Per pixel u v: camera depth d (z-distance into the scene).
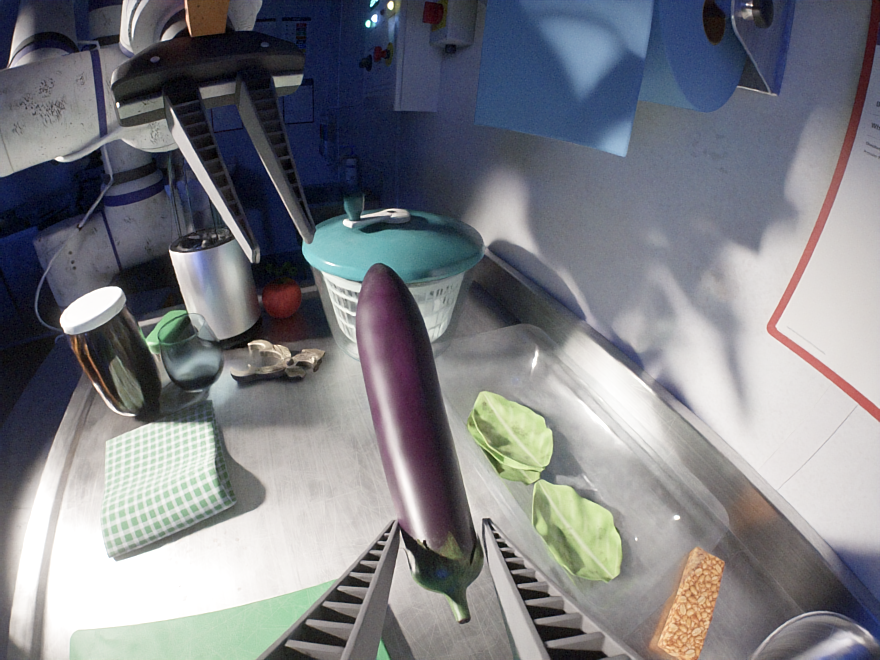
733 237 0.280
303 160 2.320
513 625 0.074
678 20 0.145
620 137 0.195
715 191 0.284
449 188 0.801
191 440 0.339
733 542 0.278
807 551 0.202
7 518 0.224
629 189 0.382
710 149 0.274
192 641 0.170
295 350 0.506
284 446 0.365
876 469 0.161
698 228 0.314
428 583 0.118
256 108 0.160
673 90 0.186
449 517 0.133
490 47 0.281
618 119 0.192
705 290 0.323
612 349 0.447
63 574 0.169
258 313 0.524
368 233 0.423
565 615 0.065
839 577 0.164
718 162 0.271
